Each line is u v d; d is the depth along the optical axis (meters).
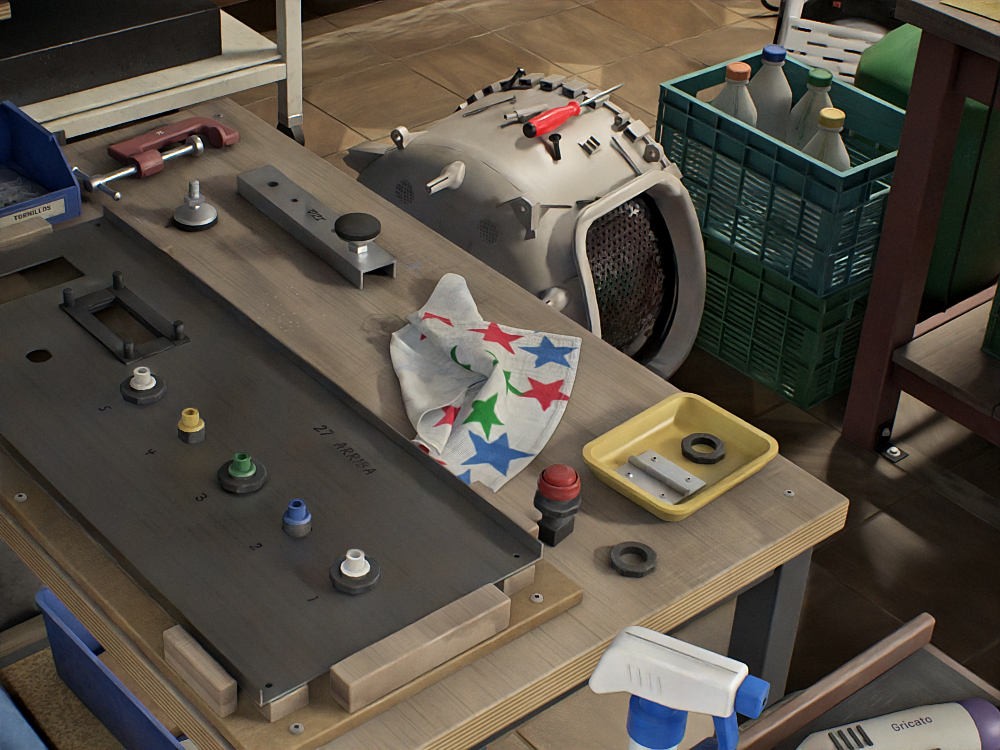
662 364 2.752
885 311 2.718
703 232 2.974
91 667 1.919
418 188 2.551
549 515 1.318
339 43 4.068
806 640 2.476
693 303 2.689
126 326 1.534
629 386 1.521
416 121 3.756
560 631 1.261
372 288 1.632
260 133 1.878
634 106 3.877
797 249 2.827
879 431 2.834
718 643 2.462
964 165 3.027
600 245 2.550
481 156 2.517
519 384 1.511
